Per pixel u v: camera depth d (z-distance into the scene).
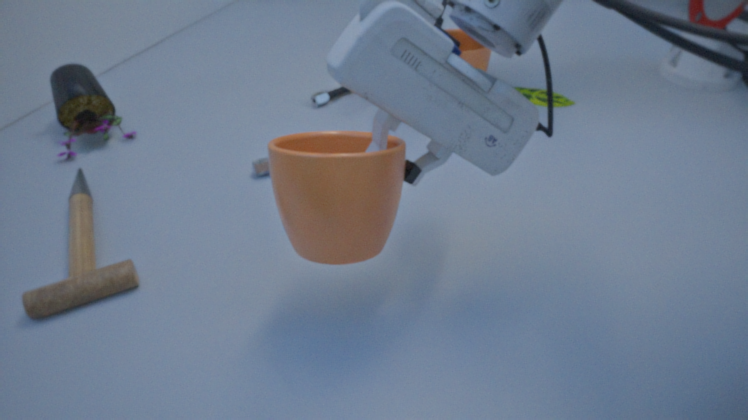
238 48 1.108
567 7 1.310
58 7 0.889
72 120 0.777
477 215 0.622
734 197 0.641
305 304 0.512
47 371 0.452
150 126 0.826
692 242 0.574
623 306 0.501
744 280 0.525
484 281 0.533
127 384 0.441
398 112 0.381
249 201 0.654
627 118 0.816
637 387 0.429
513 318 0.493
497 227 0.603
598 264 0.549
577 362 0.451
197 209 0.643
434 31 0.357
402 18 0.343
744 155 0.721
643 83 0.924
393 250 0.574
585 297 0.512
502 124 0.427
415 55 0.364
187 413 0.418
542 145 0.752
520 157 0.727
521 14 0.351
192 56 1.076
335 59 0.354
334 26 1.214
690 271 0.538
